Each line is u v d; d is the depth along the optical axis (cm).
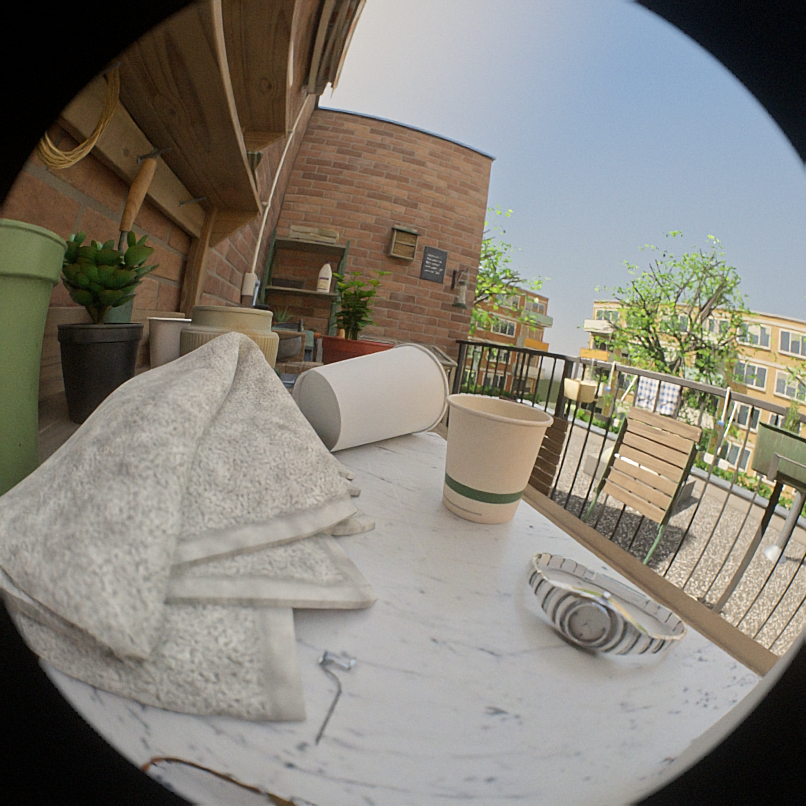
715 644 5.6
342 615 8.7
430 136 219.3
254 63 29.0
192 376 11.2
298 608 8.5
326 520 11.8
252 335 24.2
